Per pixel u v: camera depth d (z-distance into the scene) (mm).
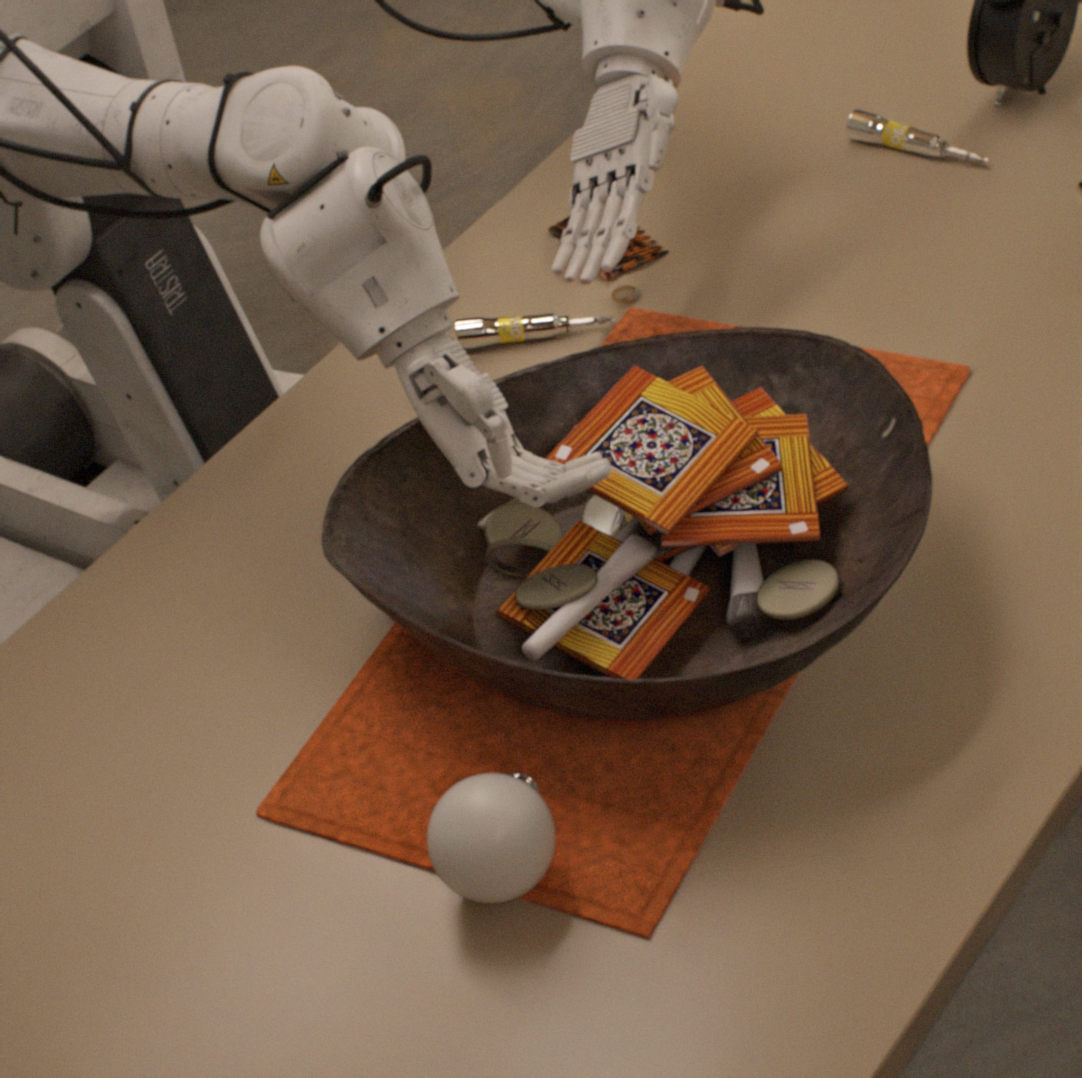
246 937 1409
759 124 2019
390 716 1529
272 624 1623
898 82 2033
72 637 1646
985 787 1407
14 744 1572
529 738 1493
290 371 3079
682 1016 1314
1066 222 1835
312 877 1438
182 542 1708
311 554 1674
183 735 1552
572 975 1348
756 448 1534
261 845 1465
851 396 1591
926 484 1472
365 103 3585
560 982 1345
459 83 3586
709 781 1440
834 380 1604
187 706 1573
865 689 1484
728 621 1503
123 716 1576
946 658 1494
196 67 3756
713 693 1388
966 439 1656
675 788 1440
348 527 1561
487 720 1512
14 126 1608
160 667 1608
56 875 1474
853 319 1785
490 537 1599
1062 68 2006
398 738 1512
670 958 1346
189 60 3777
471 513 1623
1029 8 1899
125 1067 1350
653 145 1673
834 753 1447
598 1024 1319
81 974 1409
